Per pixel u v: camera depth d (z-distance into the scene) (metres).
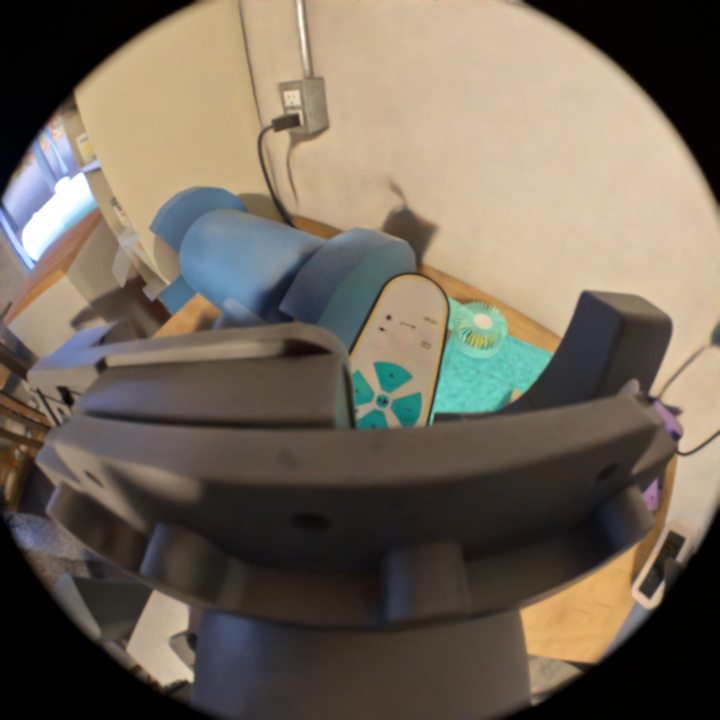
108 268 0.969
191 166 0.384
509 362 0.385
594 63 0.083
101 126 0.185
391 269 0.230
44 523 0.592
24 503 0.833
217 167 0.431
